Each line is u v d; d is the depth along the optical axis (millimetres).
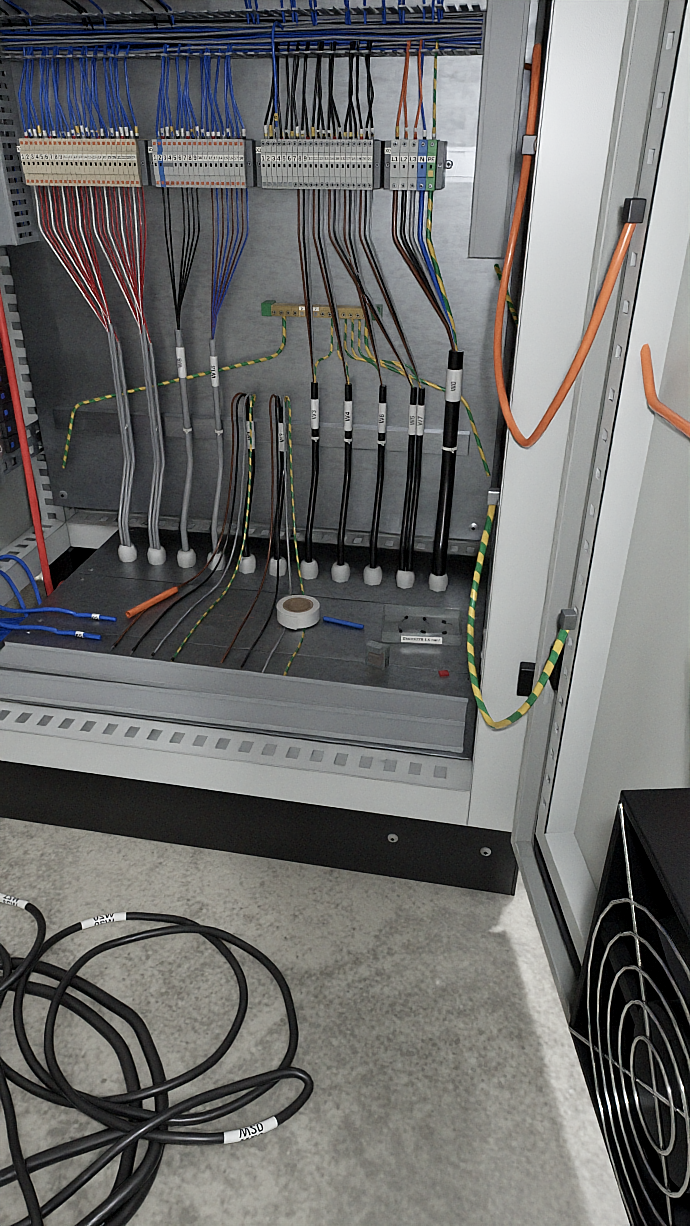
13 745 882
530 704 618
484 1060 709
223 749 884
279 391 1128
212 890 869
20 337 1207
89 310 1125
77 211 1064
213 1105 676
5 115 996
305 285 1054
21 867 896
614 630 560
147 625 1056
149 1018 742
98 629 1047
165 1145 649
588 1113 671
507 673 719
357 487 1175
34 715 894
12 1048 718
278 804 860
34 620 1066
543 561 661
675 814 314
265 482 1199
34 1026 736
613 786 568
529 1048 719
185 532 1180
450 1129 660
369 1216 606
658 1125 295
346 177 940
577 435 587
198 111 981
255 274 1059
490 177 903
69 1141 638
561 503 607
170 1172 632
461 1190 622
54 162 992
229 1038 715
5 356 1015
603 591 547
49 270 1109
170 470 1219
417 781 803
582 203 535
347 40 897
